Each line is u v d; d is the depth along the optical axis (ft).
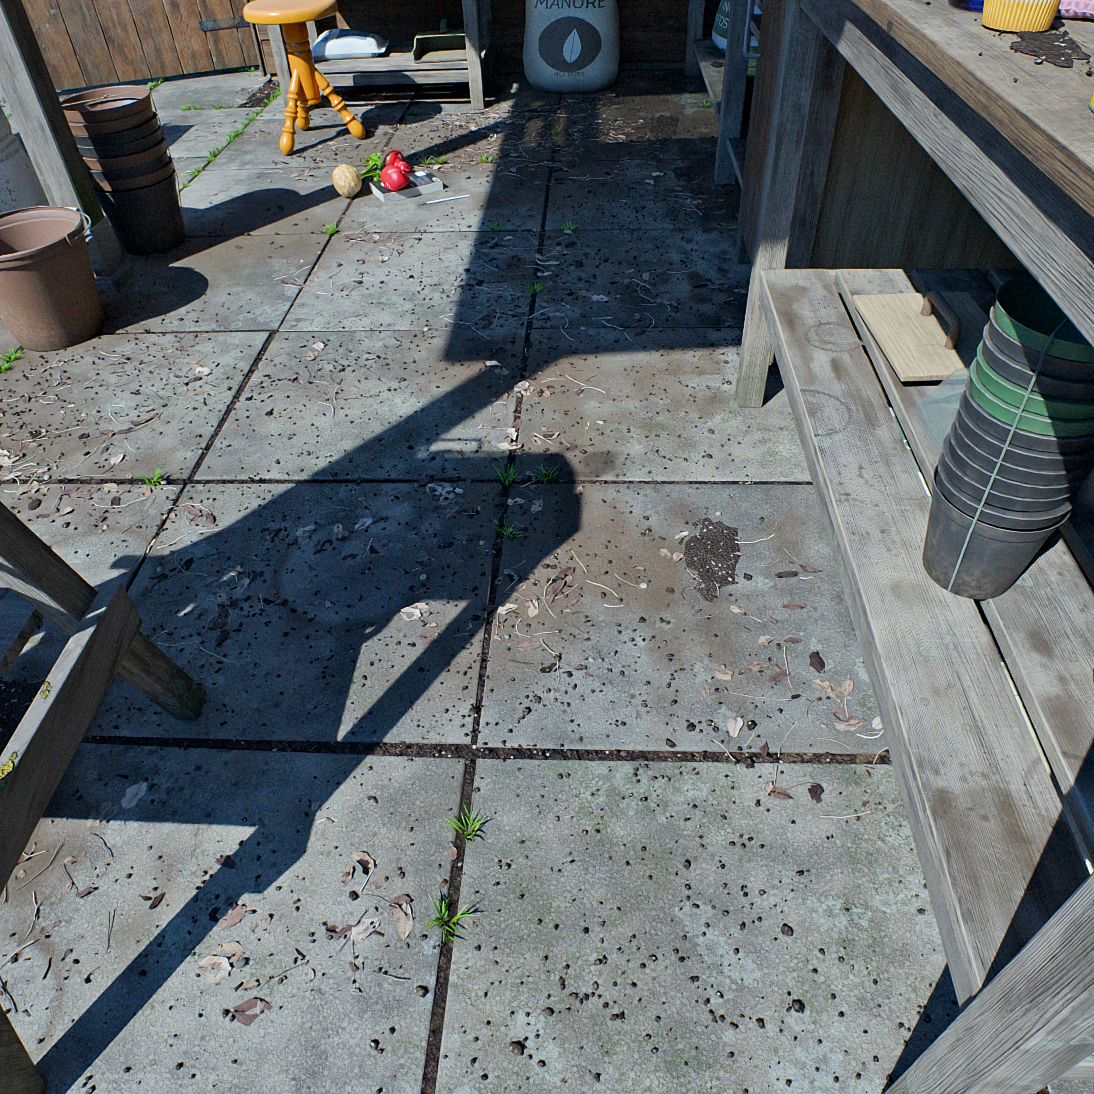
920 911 3.053
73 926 3.126
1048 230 1.728
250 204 8.506
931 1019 2.787
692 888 3.164
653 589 4.322
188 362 6.165
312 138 10.030
